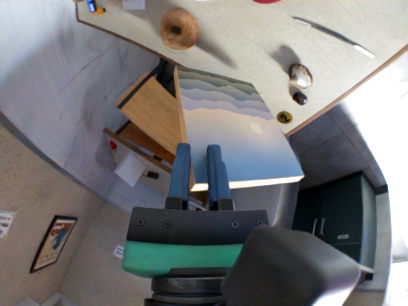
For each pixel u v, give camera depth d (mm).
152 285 59
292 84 253
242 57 279
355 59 177
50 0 173
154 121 591
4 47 137
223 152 162
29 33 185
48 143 490
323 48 196
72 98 517
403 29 83
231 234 77
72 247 1169
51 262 755
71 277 1146
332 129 1050
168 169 976
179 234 75
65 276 1116
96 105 718
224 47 276
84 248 1363
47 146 490
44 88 349
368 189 1105
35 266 529
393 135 751
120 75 765
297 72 233
